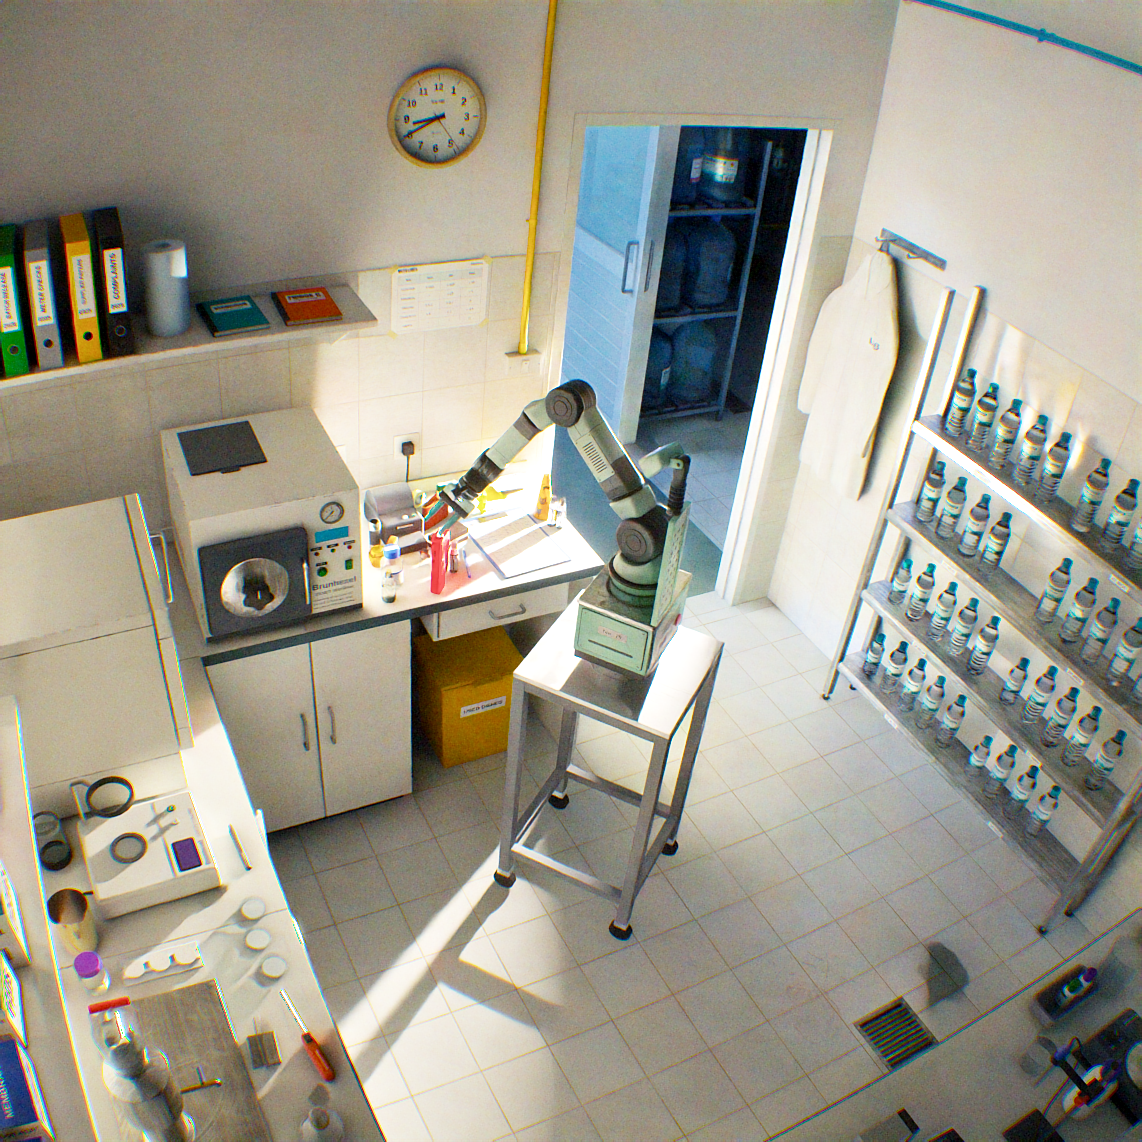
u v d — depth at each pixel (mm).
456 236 2908
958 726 3527
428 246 2886
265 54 2349
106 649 1947
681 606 2682
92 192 2339
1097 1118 1749
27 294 2399
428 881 3180
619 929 3044
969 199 3080
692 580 4613
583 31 2702
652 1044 2784
